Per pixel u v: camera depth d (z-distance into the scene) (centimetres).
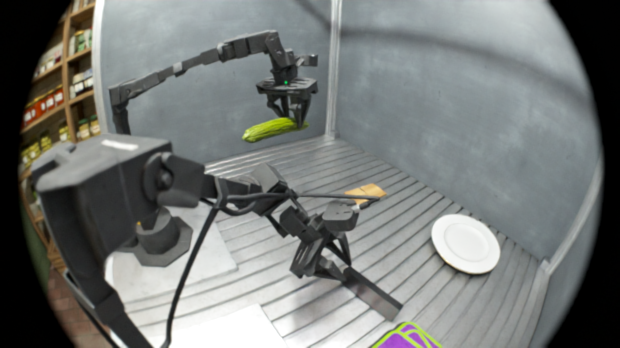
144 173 9.3
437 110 78.7
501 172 61.7
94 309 6.8
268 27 90.0
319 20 101.1
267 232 67.2
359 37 98.5
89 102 102.2
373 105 105.4
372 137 111.7
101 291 7.9
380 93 99.8
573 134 32.5
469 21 53.8
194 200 13.0
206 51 37.7
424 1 64.5
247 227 68.4
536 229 50.2
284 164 103.1
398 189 88.9
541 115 43.1
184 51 75.1
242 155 109.5
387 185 91.2
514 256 53.2
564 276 28.1
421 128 87.3
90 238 6.7
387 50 88.6
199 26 73.4
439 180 85.9
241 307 45.2
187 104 86.2
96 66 51.7
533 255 50.9
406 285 51.1
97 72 52.7
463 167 75.2
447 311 42.6
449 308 44.2
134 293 40.1
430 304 46.3
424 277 52.7
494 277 48.2
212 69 85.7
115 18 48.8
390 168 104.5
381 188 89.3
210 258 55.0
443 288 50.0
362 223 73.1
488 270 48.9
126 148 9.5
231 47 39.5
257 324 40.6
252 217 72.5
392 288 50.7
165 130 84.9
